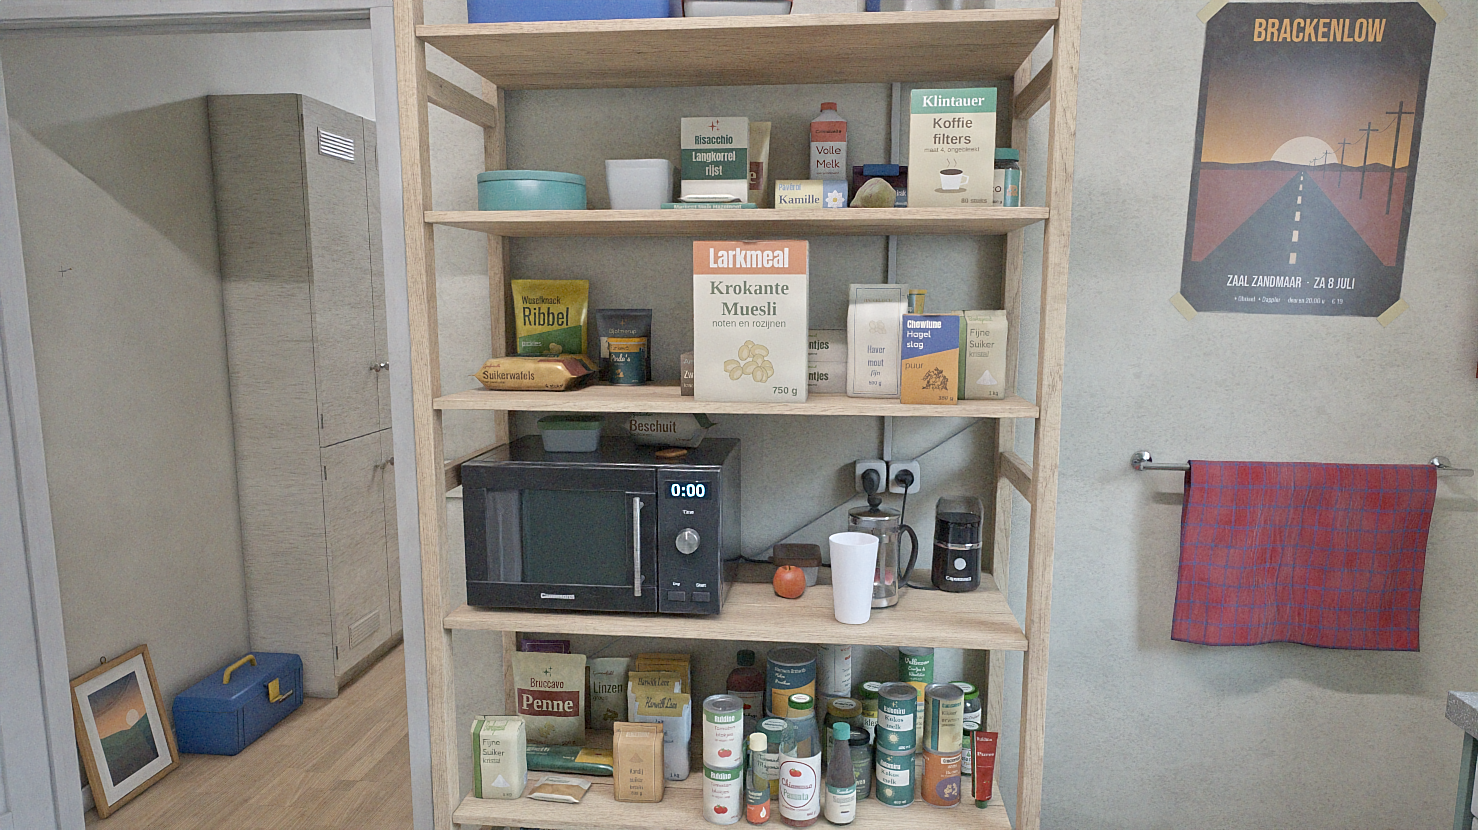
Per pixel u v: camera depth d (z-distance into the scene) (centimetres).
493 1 158.3
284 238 313.4
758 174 184.6
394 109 196.1
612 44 157.0
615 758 175.3
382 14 193.5
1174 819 202.7
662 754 176.8
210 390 313.4
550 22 149.8
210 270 312.4
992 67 172.4
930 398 153.8
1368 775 197.1
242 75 327.4
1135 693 199.6
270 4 195.7
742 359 156.1
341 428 333.9
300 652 335.2
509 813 172.5
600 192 195.6
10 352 220.2
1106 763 202.5
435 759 170.5
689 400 159.4
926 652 194.3
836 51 161.2
